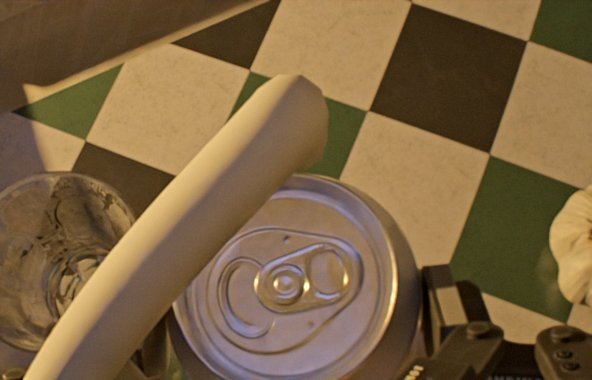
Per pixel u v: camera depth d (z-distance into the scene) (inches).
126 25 18.78
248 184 3.43
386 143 16.54
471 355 7.83
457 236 15.63
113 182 17.68
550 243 15.12
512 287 15.07
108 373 3.62
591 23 16.18
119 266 3.56
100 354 3.57
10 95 18.94
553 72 16.09
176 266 3.50
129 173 17.66
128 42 18.64
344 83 17.13
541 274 14.99
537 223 15.30
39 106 18.64
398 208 16.08
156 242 3.50
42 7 19.45
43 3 19.48
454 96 16.47
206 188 3.45
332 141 16.82
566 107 15.81
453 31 16.89
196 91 17.86
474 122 16.21
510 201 15.56
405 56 16.98
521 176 15.65
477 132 16.14
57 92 18.64
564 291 14.04
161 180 17.44
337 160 16.68
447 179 16.01
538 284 14.95
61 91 18.62
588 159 15.39
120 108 18.16
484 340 8.02
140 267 3.51
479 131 16.13
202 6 18.48
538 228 15.27
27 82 18.93
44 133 18.41
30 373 3.70
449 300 8.92
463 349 7.95
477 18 16.84
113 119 18.12
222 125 17.49
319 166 16.73
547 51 16.25
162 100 17.98
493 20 16.74
